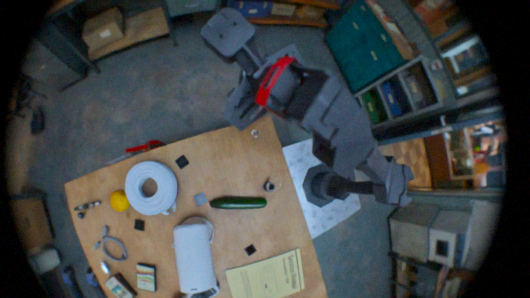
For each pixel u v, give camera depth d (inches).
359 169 7.51
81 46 35.27
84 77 40.30
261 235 19.65
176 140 47.89
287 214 20.89
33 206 23.28
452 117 29.42
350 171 6.28
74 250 31.76
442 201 45.81
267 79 5.51
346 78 69.17
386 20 37.98
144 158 17.51
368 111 66.04
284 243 20.20
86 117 40.13
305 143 27.17
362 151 5.91
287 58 5.22
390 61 44.07
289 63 5.42
